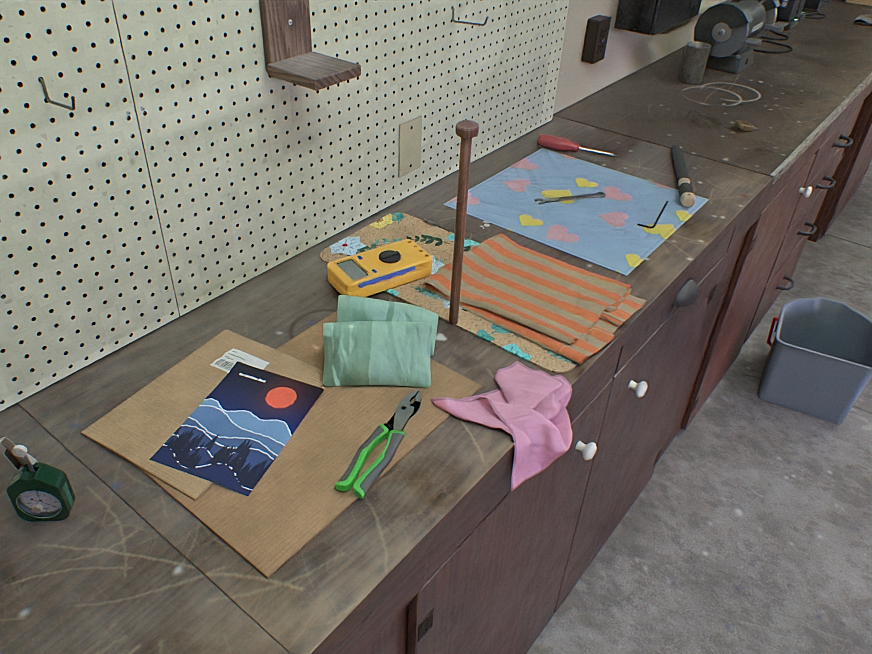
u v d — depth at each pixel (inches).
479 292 48.57
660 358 59.26
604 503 65.31
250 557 31.71
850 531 77.20
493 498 39.26
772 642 66.74
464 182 40.09
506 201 60.75
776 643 66.66
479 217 58.31
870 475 83.78
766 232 76.31
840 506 79.95
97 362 42.58
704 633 67.32
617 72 87.39
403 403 39.59
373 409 39.56
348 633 30.54
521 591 53.34
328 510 33.89
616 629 67.47
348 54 48.78
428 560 35.12
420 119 57.76
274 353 43.10
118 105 37.18
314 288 49.48
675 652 65.75
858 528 77.55
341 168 52.88
